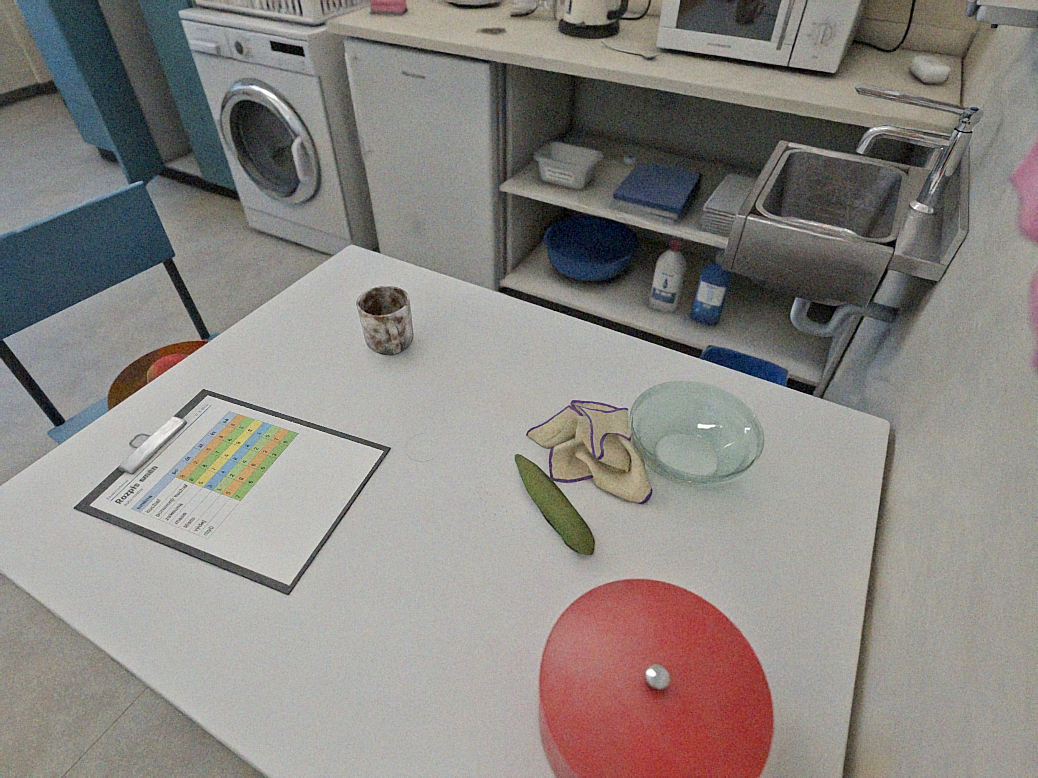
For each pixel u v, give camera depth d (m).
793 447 0.828
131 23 2.600
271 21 1.995
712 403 0.888
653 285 2.047
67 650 1.341
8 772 1.170
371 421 0.857
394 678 0.604
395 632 0.637
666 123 2.115
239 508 0.744
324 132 2.107
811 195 1.273
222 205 2.849
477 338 0.993
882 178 1.195
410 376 0.925
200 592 0.668
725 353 1.605
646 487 0.750
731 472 0.796
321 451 0.812
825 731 0.571
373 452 0.811
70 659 1.327
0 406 1.885
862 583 0.682
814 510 0.753
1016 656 0.376
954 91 1.421
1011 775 0.338
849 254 0.984
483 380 0.920
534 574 0.687
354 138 2.224
